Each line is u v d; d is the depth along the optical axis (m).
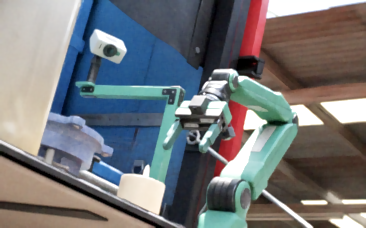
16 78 0.963
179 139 2.716
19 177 0.605
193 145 2.615
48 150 1.305
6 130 0.949
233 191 1.745
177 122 1.683
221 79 1.742
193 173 2.576
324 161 6.948
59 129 1.309
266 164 1.869
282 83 5.200
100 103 3.019
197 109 1.655
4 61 0.948
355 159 6.765
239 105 2.769
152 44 2.976
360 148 6.225
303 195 8.139
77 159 1.337
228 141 2.734
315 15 4.477
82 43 3.172
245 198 1.767
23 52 0.973
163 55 2.923
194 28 2.707
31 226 0.882
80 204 0.658
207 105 1.671
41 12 0.999
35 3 0.991
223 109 1.650
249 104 1.886
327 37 4.719
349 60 4.946
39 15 0.996
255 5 2.909
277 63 5.180
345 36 4.656
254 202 8.305
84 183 0.631
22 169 0.584
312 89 5.180
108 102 2.995
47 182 0.604
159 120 2.797
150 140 2.793
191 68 2.815
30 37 0.983
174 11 2.604
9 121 0.953
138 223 0.692
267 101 1.885
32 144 0.983
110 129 2.932
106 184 2.377
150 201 1.228
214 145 2.654
